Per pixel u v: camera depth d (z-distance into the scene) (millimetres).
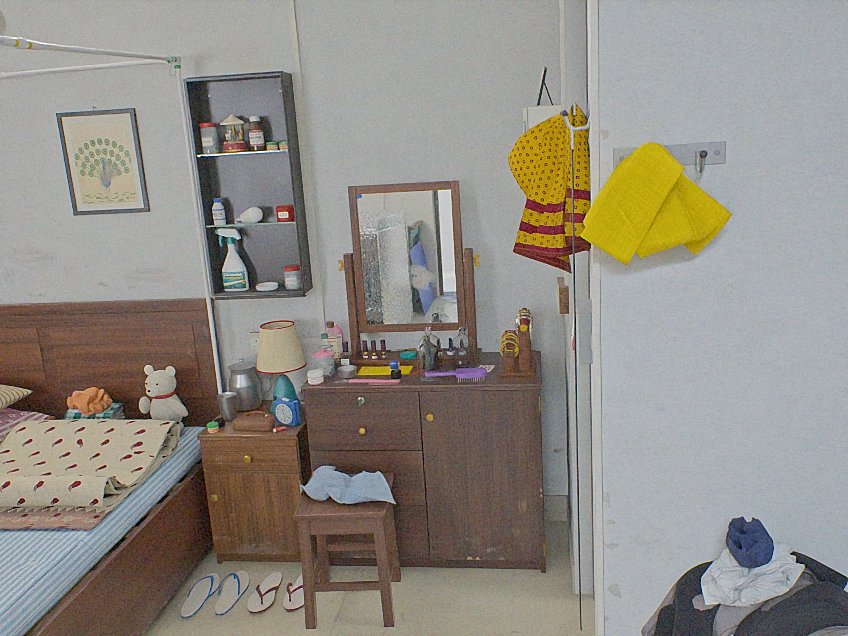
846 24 1090
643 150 1103
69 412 3190
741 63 1120
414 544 2902
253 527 3001
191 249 3188
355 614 2701
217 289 3134
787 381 1219
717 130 1145
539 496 2787
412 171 2990
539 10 2792
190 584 2953
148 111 3074
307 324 3198
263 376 3280
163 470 2860
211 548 3203
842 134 1124
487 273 3045
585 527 2673
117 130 3099
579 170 1304
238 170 3075
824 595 1146
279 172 3055
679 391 1246
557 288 2536
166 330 3231
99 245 3238
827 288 1177
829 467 1242
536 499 2792
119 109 3071
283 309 3196
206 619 2730
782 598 1185
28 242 3278
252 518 2992
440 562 2948
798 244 1168
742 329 1209
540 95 2663
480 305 3080
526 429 2733
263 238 3128
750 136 1141
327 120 2987
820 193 1147
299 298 3175
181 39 2989
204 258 3080
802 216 1158
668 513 1298
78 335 3291
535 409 2711
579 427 2590
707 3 1107
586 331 1316
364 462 2849
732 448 1256
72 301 3316
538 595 2742
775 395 1227
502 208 2977
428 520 2870
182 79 3026
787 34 1103
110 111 3077
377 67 2915
